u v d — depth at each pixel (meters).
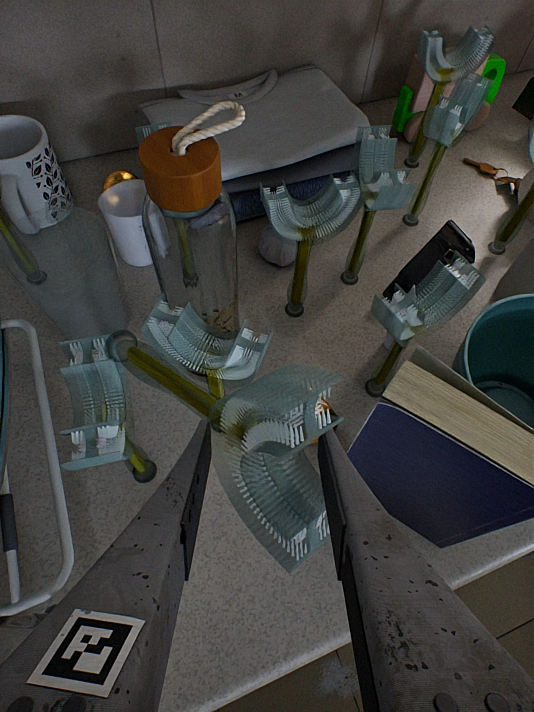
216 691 0.334
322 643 0.352
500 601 1.183
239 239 0.559
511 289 0.500
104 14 0.492
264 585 0.370
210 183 0.271
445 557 0.388
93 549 0.377
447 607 0.111
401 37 0.646
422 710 0.089
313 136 0.530
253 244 0.556
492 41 0.508
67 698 0.090
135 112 0.591
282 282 0.528
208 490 0.405
